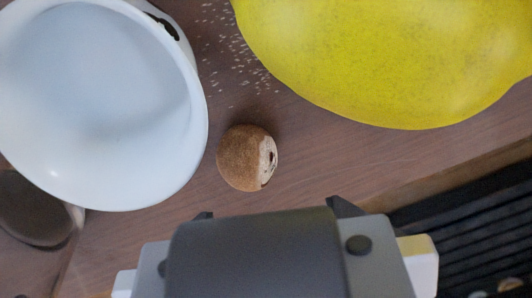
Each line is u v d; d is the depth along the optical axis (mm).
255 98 229
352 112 157
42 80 209
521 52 142
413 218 1350
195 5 210
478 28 132
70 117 219
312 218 102
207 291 91
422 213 1347
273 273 92
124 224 279
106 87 224
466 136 225
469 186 1325
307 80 151
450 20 130
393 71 139
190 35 217
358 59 139
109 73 221
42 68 208
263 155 221
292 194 254
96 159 214
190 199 264
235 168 219
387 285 114
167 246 135
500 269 1392
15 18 168
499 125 220
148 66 217
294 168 246
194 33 217
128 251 290
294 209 110
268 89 226
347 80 144
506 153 1303
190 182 258
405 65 137
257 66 221
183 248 98
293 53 147
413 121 154
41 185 202
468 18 130
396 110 149
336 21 134
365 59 139
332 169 244
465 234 1332
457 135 226
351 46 137
